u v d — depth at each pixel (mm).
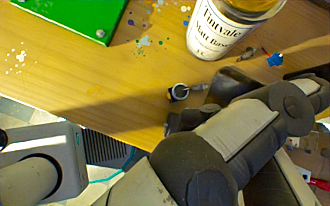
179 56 265
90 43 248
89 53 247
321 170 295
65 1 231
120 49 253
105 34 237
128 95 253
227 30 165
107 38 238
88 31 234
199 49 235
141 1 259
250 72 280
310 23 297
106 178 852
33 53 238
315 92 53
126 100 253
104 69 250
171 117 211
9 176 313
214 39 191
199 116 110
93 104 247
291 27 292
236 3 137
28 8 225
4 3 234
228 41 188
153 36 260
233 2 137
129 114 253
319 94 53
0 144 392
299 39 293
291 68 290
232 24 153
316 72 226
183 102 264
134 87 255
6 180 307
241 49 279
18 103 1042
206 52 233
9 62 233
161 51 261
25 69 236
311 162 291
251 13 143
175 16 265
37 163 374
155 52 260
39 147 409
